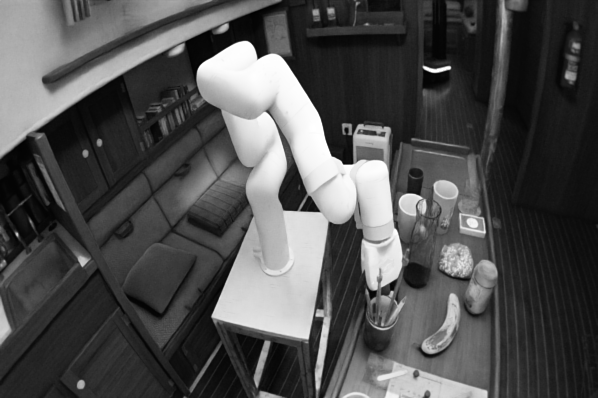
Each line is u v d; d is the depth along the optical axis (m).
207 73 0.567
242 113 0.549
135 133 1.479
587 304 0.838
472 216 0.740
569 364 0.727
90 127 1.246
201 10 1.260
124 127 1.419
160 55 1.829
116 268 1.400
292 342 0.760
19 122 0.723
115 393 0.944
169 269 1.271
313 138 0.537
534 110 1.218
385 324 0.615
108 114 1.326
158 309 1.170
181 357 1.277
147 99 1.813
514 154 1.935
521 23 2.048
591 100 0.905
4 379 0.583
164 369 1.172
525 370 0.849
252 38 2.265
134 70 1.691
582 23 0.790
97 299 0.875
